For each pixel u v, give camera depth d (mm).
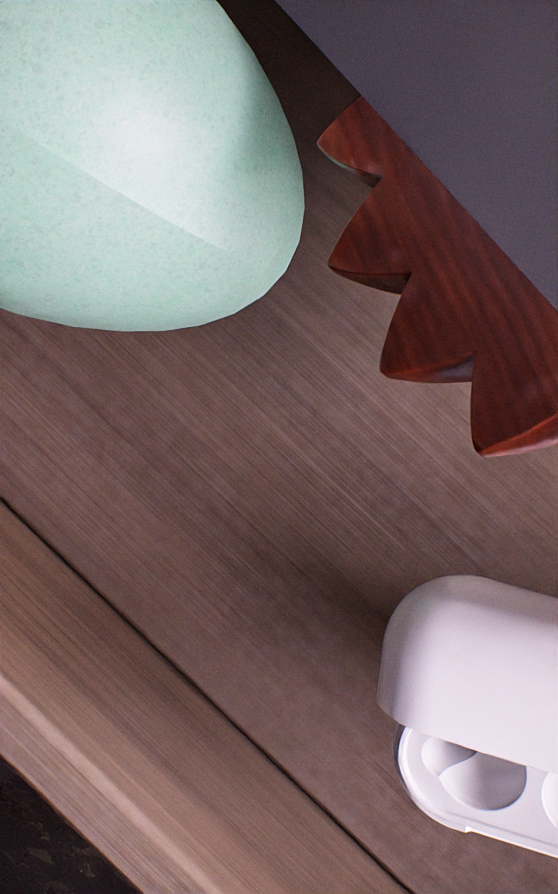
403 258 308
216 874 377
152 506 401
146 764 387
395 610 333
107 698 393
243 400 388
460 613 325
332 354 379
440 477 377
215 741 402
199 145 333
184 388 392
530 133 56
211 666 405
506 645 321
